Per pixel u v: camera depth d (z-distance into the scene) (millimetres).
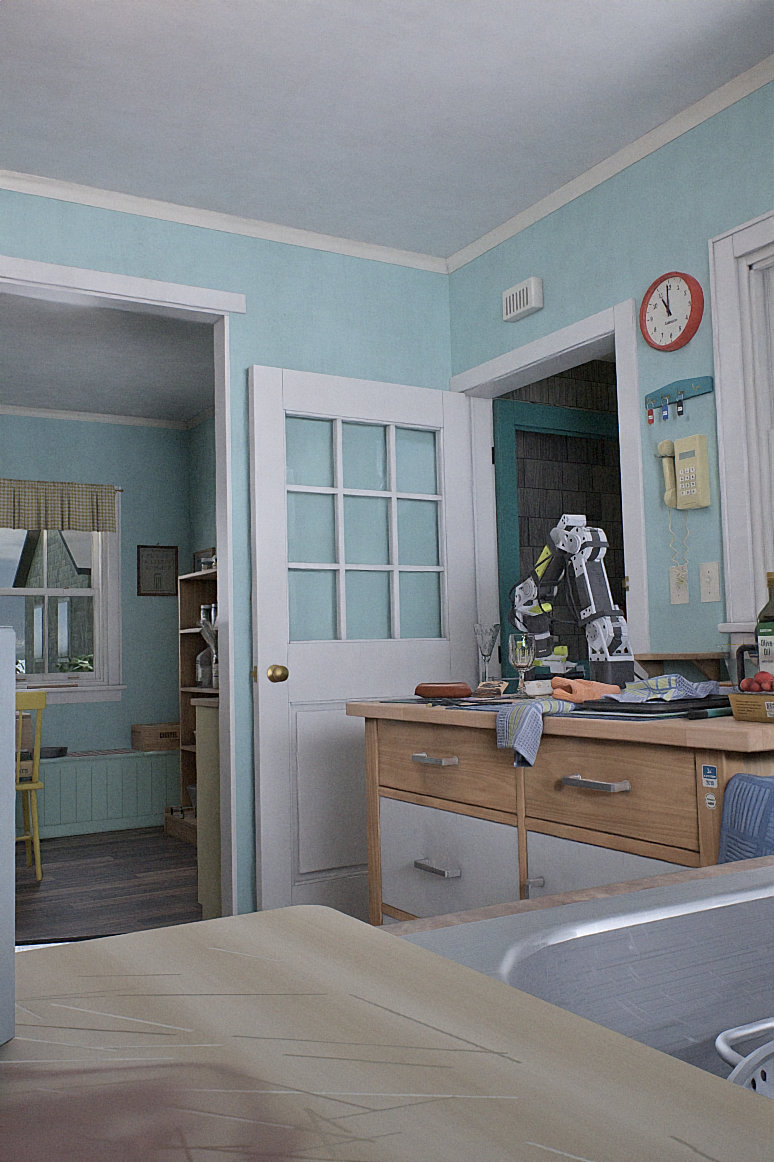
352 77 2798
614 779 1783
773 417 2839
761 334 2830
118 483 6641
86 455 6551
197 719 3984
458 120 3041
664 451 3021
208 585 6192
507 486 4115
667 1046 449
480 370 3920
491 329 3889
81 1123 204
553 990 421
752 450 2816
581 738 1859
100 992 286
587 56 2727
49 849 5553
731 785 1552
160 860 5177
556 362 3633
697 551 2980
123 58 2681
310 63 2726
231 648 3561
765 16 2572
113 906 4249
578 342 3427
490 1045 240
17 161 3221
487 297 3915
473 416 4087
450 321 4136
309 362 3804
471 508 4061
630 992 444
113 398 6208
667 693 1891
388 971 298
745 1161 184
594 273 3387
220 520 3647
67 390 5995
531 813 1982
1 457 6289
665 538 3091
